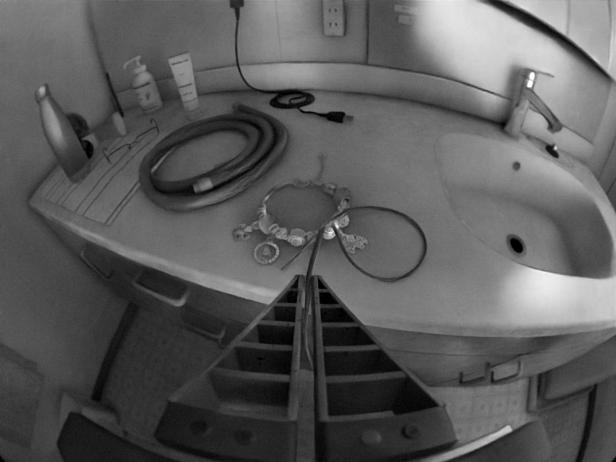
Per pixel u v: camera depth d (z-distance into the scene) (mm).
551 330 164
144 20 429
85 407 456
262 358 74
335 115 416
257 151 343
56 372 459
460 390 702
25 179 380
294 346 74
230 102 539
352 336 88
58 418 362
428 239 250
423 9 326
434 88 459
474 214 449
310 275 125
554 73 277
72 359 568
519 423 509
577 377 359
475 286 209
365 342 82
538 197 420
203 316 476
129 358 830
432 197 292
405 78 465
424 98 487
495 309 189
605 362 234
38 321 434
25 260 404
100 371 711
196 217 290
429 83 454
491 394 652
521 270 211
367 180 316
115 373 768
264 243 256
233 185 298
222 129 433
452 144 413
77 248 513
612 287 151
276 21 436
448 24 332
